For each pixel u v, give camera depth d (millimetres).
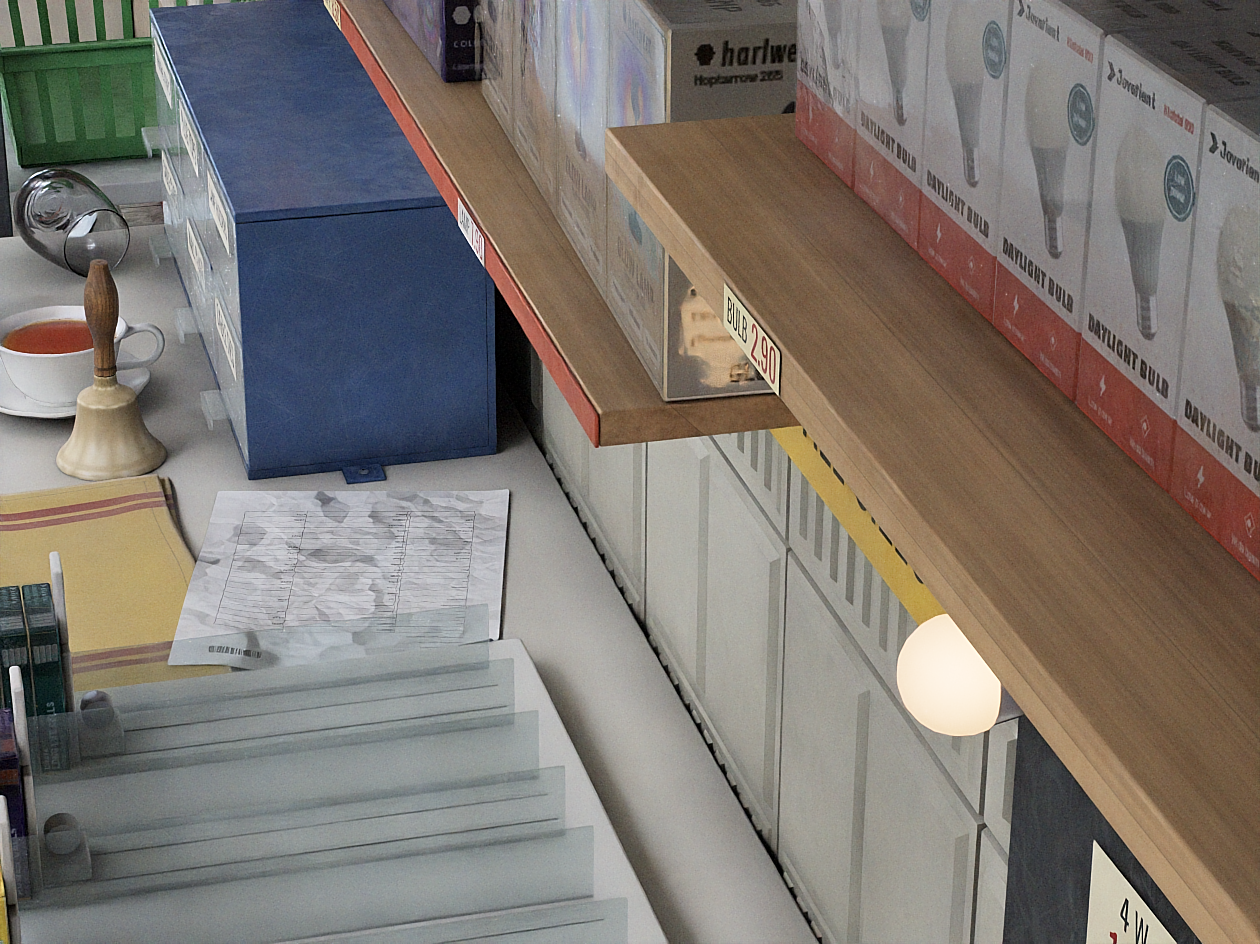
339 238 2115
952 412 854
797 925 1651
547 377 2186
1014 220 885
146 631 1952
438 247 2138
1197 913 639
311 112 2296
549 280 1324
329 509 2131
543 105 1398
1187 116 764
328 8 1765
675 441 1836
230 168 2175
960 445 833
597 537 2093
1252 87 765
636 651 1941
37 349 2271
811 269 958
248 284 2112
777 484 1636
